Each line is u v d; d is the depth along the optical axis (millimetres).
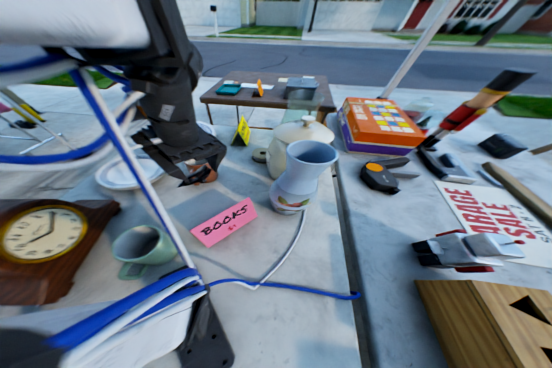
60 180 1451
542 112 2509
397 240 395
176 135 217
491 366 211
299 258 362
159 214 171
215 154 288
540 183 537
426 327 286
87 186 497
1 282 269
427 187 517
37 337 52
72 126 2103
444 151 654
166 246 313
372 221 430
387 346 269
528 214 450
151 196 162
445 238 319
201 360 249
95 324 61
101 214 377
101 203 392
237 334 276
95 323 61
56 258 288
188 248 374
